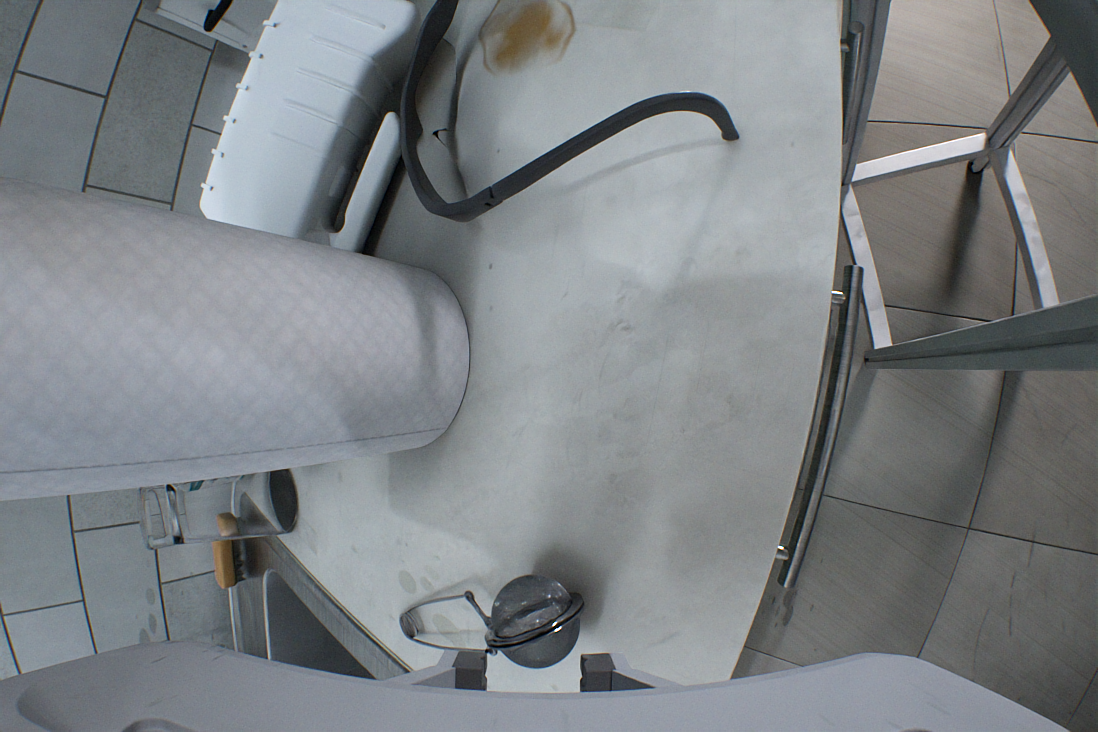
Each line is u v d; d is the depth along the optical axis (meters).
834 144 0.144
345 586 0.317
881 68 0.770
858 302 0.208
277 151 0.243
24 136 0.250
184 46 0.358
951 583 0.648
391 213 0.299
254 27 0.308
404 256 0.286
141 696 0.052
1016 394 0.612
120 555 0.376
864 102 0.467
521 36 0.239
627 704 0.075
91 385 0.096
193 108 0.388
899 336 0.765
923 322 0.736
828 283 0.146
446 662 0.113
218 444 0.139
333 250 0.204
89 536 0.346
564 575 0.203
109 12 0.280
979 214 0.662
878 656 0.077
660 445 0.181
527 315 0.225
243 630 0.475
